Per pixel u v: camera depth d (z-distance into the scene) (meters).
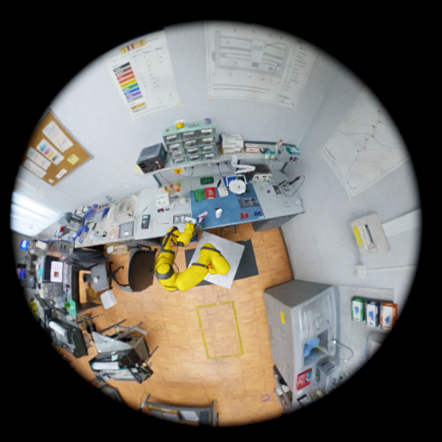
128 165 0.936
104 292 1.453
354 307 0.421
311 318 0.639
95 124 0.417
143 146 0.804
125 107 0.429
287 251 1.691
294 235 1.482
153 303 1.468
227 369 0.999
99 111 0.351
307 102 0.500
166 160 0.909
